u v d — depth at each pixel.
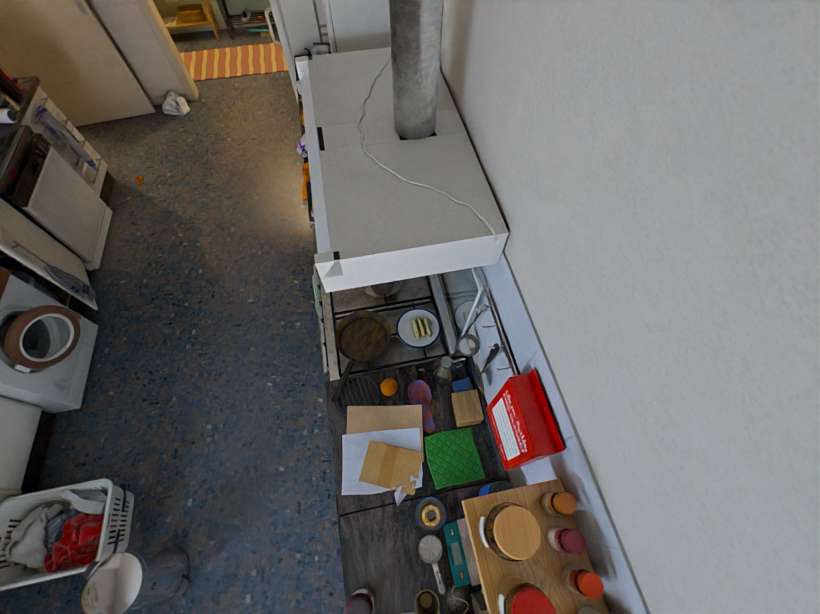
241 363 2.530
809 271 0.314
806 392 0.333
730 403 0.409
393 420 1.459
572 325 0.713
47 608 1.898
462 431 1.440
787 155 0.315
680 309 0.454
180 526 2.071
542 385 0.883
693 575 0.512
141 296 2.783
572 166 0.622
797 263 0.322
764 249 0.346
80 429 2.322
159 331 2.645
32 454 2.166
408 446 1.415
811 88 0.291
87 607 1.578
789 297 0.333
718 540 0.459
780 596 0.391
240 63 4.257
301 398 2.415
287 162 3.479
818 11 0.279
